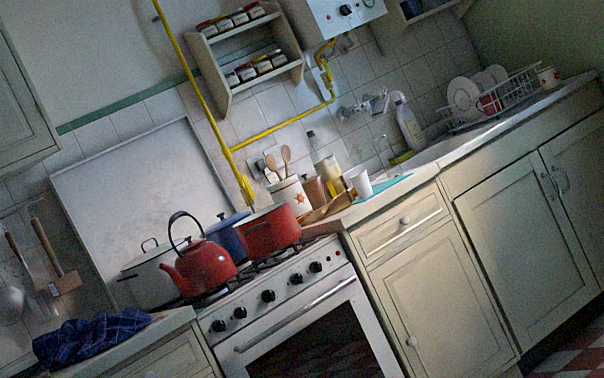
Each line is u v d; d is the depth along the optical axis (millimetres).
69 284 3556
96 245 3672
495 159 4053
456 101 4531
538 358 4054
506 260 3973
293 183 3981
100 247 3677
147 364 3109
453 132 4541
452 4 4605
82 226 3663
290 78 4314
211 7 4179
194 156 3955
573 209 4208
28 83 3382
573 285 4141
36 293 3529
